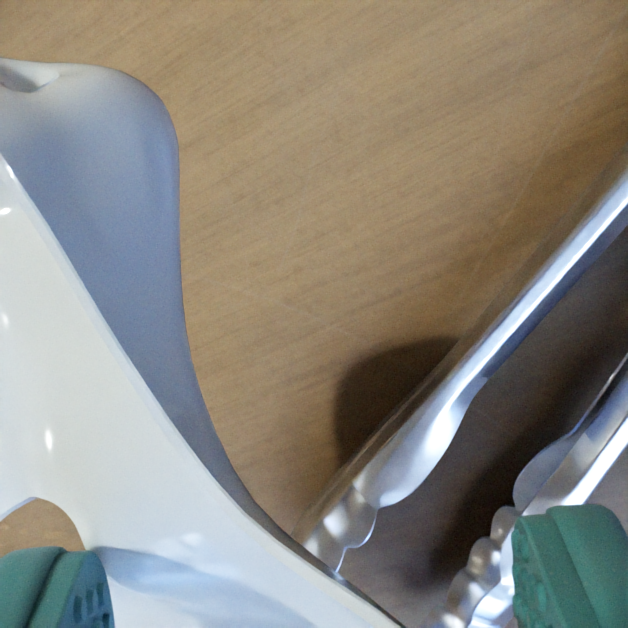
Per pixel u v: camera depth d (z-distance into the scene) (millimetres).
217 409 304
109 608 120
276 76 242
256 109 248
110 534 119
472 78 228
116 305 101
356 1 227
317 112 244
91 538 120
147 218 106
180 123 257
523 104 228
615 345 252
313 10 231
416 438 249
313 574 102
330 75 238
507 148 234
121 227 103
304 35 235
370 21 229
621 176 206
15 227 124
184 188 267
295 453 303
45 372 121
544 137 230
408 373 276
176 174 112
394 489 255
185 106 254
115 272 102
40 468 123
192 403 106
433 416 246
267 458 308
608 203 209
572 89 223
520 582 111
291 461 305
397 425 255
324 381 286
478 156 237
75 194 100
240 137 254
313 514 287
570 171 233
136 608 147
